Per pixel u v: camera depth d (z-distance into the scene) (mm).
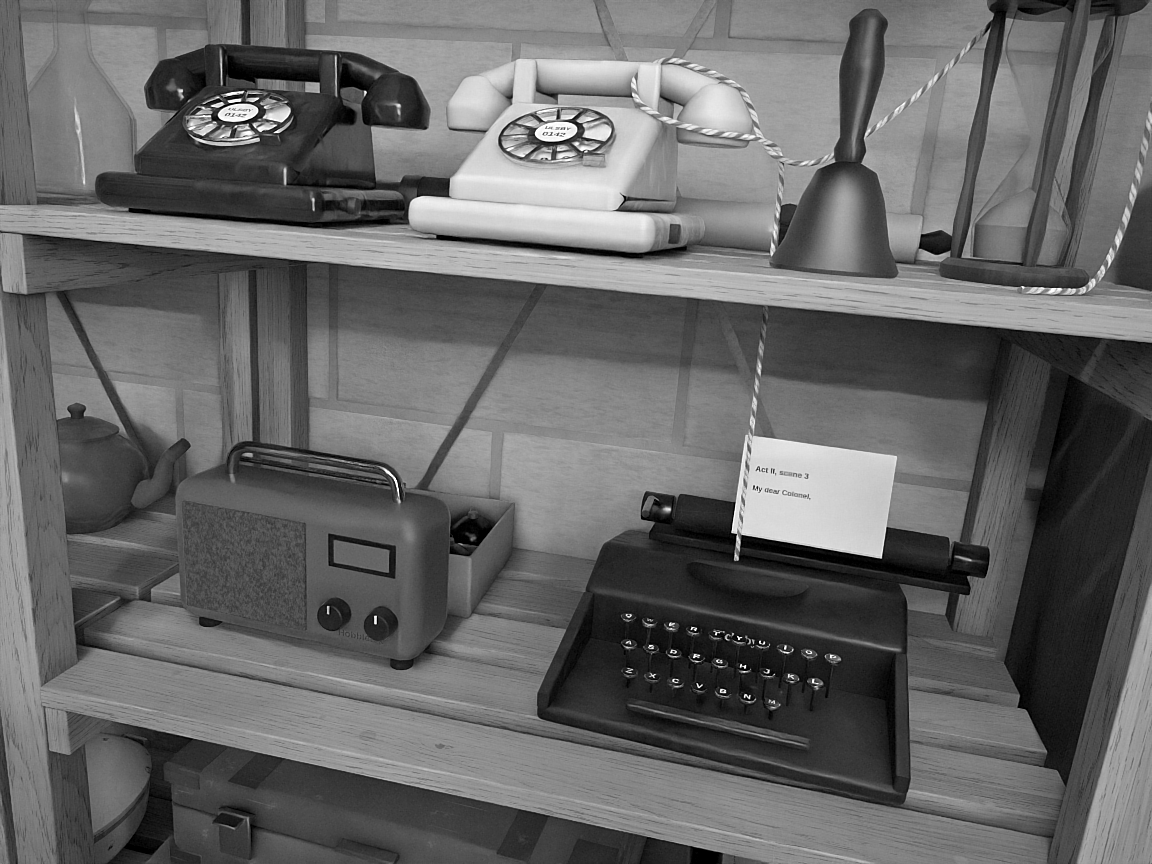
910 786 698
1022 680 941
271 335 1064
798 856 622
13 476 691
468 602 911
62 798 782
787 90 916
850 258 573
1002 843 641
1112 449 786
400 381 1092
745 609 807
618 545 882
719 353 998
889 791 660
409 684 786
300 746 695
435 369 1078
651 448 1045
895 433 978
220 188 639
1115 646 561
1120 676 549
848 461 862
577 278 555
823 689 789
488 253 564
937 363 950
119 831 1047
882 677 775
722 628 808
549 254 561
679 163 957
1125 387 544
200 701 738
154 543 1039
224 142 658
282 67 740
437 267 574
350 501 789
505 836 790
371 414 1115
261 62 740
